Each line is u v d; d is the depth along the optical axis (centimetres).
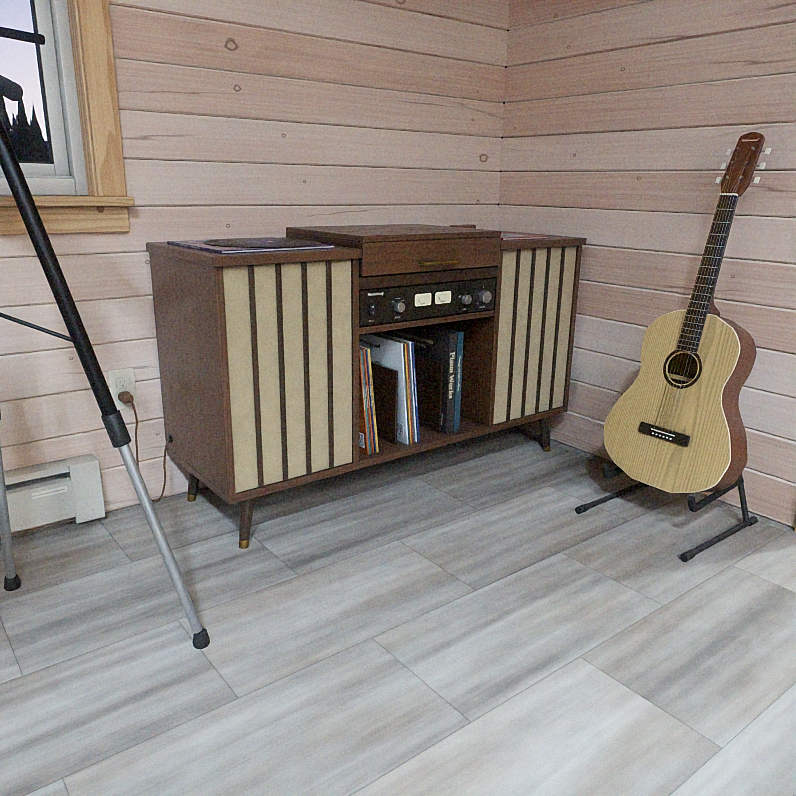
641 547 187.8
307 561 178.0
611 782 113.4
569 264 233.6
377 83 222.8
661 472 192.7
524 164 254.4
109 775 113.1
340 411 189.6
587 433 252.2
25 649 143.0
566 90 235.0
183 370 183.9
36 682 133.7
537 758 117.9
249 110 199.4
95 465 189.9
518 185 258.3
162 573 171.4
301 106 208.8
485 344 222.3
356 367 188.6
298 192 214.9
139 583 167.0
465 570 175.1
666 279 217.7
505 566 177.2
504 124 258.7
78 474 187.7
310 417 184.0
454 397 219.4
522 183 256.6
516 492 220.2
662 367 194.7
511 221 263.9
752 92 188.7
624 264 228.6
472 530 195.5
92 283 184.7
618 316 233.7
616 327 235.1
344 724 124.6
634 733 123.7
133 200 181.7
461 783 112.7
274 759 116.8
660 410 194.2
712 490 186.7
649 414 196.7
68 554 179.4
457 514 204.8
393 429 209.9
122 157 180.3
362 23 214.5
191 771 114.1
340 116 217.5
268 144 205.3
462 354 216.6
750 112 189.9
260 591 164.6
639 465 197.9
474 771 115.1
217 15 187.8
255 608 158.0
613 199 227.8
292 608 158.3
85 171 183.1
